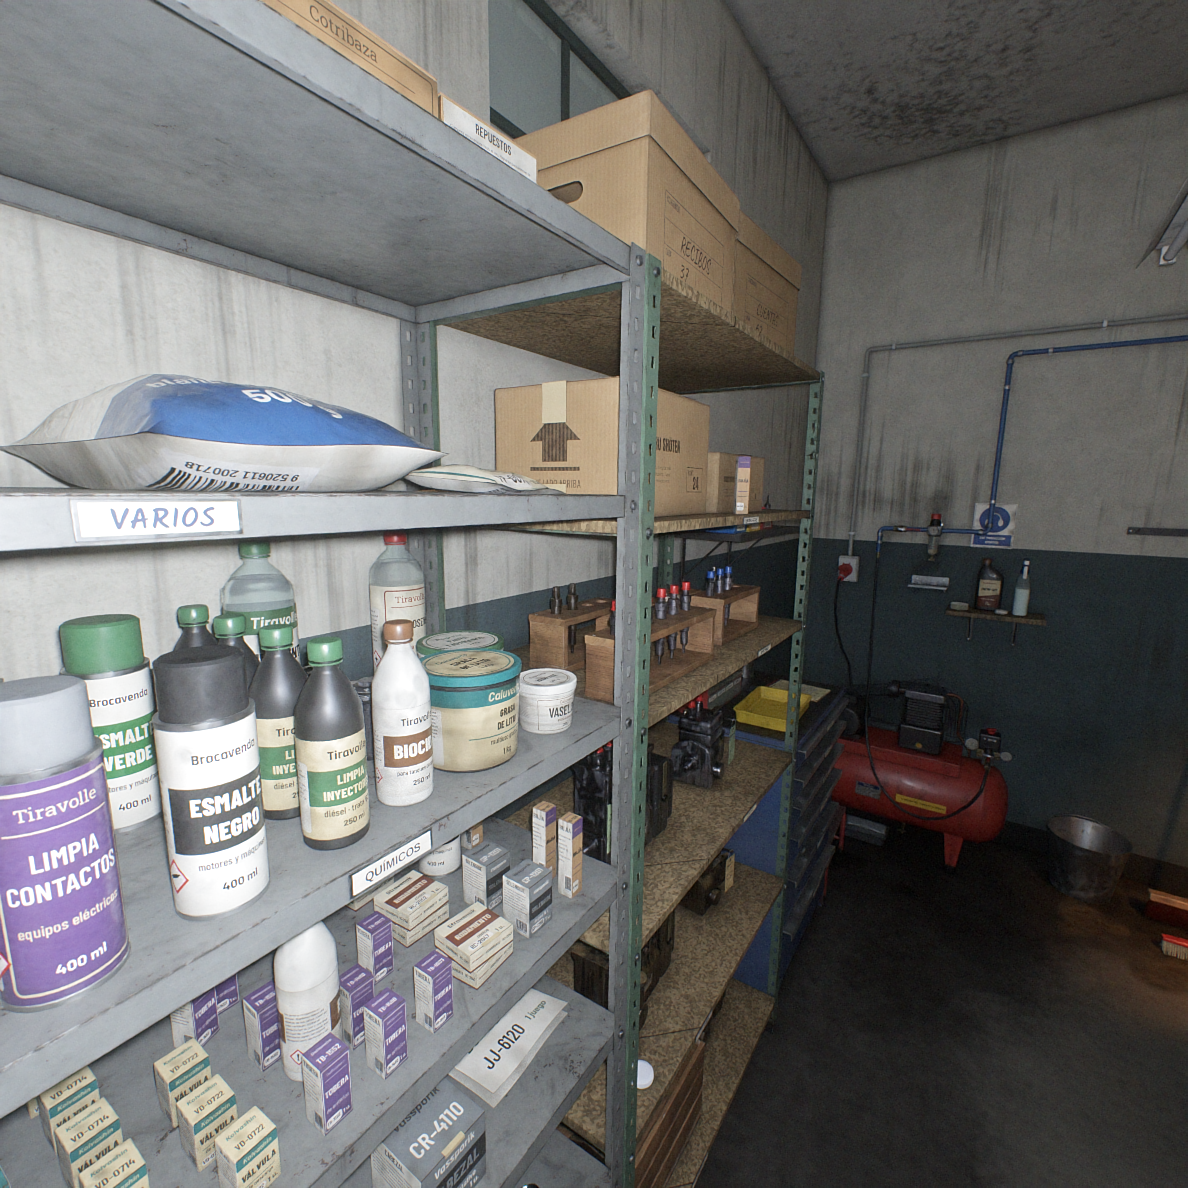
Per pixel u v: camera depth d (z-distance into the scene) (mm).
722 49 1898
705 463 1229
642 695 925
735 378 1566
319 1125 560
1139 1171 1526
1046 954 2245
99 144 556
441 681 669
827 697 2200
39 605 679
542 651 1192
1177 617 2484
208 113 507
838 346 3053
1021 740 2846
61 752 368
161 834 566
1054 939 2322
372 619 964
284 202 665
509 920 825
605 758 1209
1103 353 2500
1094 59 2107
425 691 618
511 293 923
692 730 1563
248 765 462
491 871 849
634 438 825
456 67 1070
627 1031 1016
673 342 1197
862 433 3035
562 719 811
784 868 1803
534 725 805
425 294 974
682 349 1254
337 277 901
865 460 3056
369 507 496
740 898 1749
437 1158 701
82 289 681
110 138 546
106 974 398
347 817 543
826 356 3091
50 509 330
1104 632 2621
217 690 439
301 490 530
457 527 1188
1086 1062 1819
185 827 441
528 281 902
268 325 852
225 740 443
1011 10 1900
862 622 3169
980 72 2180
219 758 442
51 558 683
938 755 2749
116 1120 522
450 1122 741
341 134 535
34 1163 533
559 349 1271
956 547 2886
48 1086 357
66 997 381
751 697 2084
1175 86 2239
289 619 776
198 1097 543
